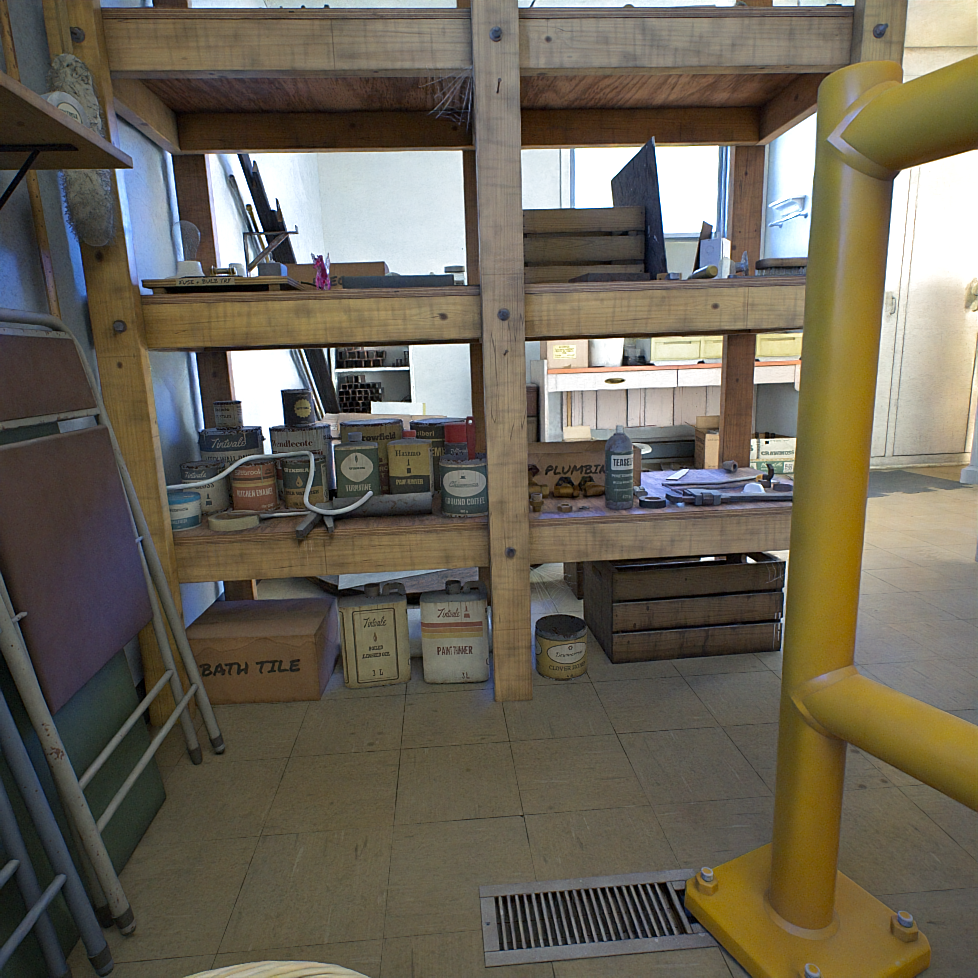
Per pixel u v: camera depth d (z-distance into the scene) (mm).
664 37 1322
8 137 933
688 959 878
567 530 1511
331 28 1277
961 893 969
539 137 1793
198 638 1550
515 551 1471
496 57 1273
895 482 3816
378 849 1094
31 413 989
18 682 842
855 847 1064
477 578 2200
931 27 3563
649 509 1553
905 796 1179
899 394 4183
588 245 1623
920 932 867
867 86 675
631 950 891
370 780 1274
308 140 1754
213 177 2177
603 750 1344
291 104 1686
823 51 1347
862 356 725
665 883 1067
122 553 1164
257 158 2754
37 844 880
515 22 1263
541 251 1618
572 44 1312
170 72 1280
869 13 1304
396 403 4020
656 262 1604
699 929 919
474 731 1428
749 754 1315
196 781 1291
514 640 1515
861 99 676
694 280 1420
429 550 1498
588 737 1391
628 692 1570
